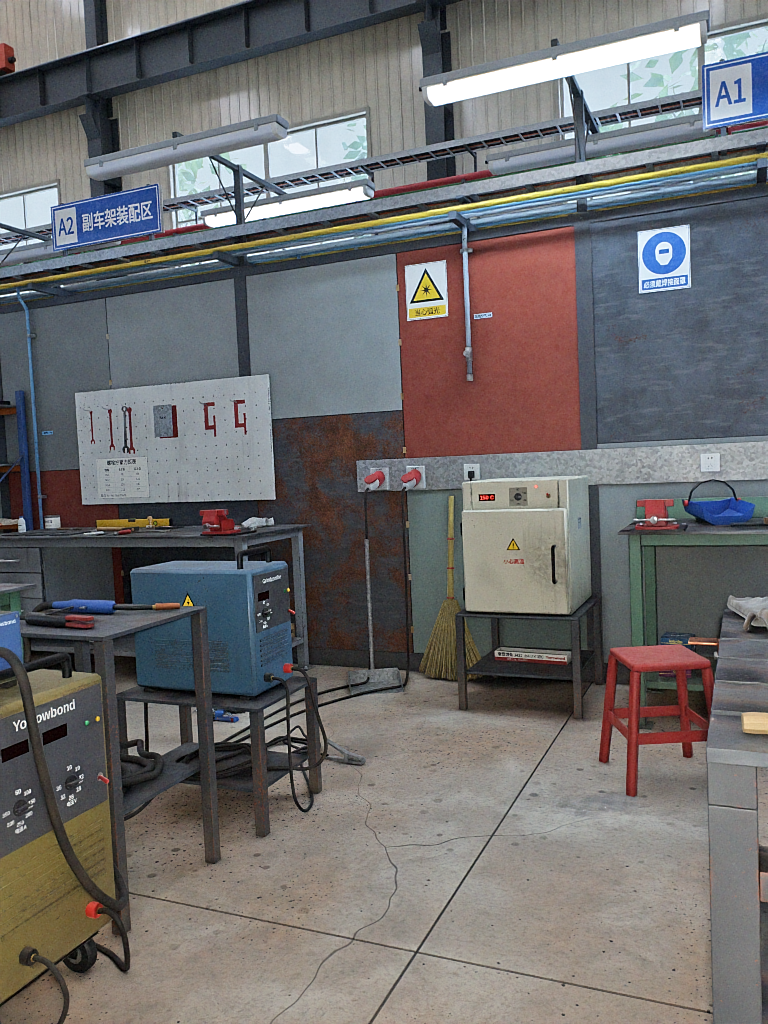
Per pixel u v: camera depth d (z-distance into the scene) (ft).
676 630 13.616
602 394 13.826
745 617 6.065
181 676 9.345
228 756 9.902
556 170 13.737
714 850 3.559
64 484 18.583
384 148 49.273
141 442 17.567
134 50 53.009
